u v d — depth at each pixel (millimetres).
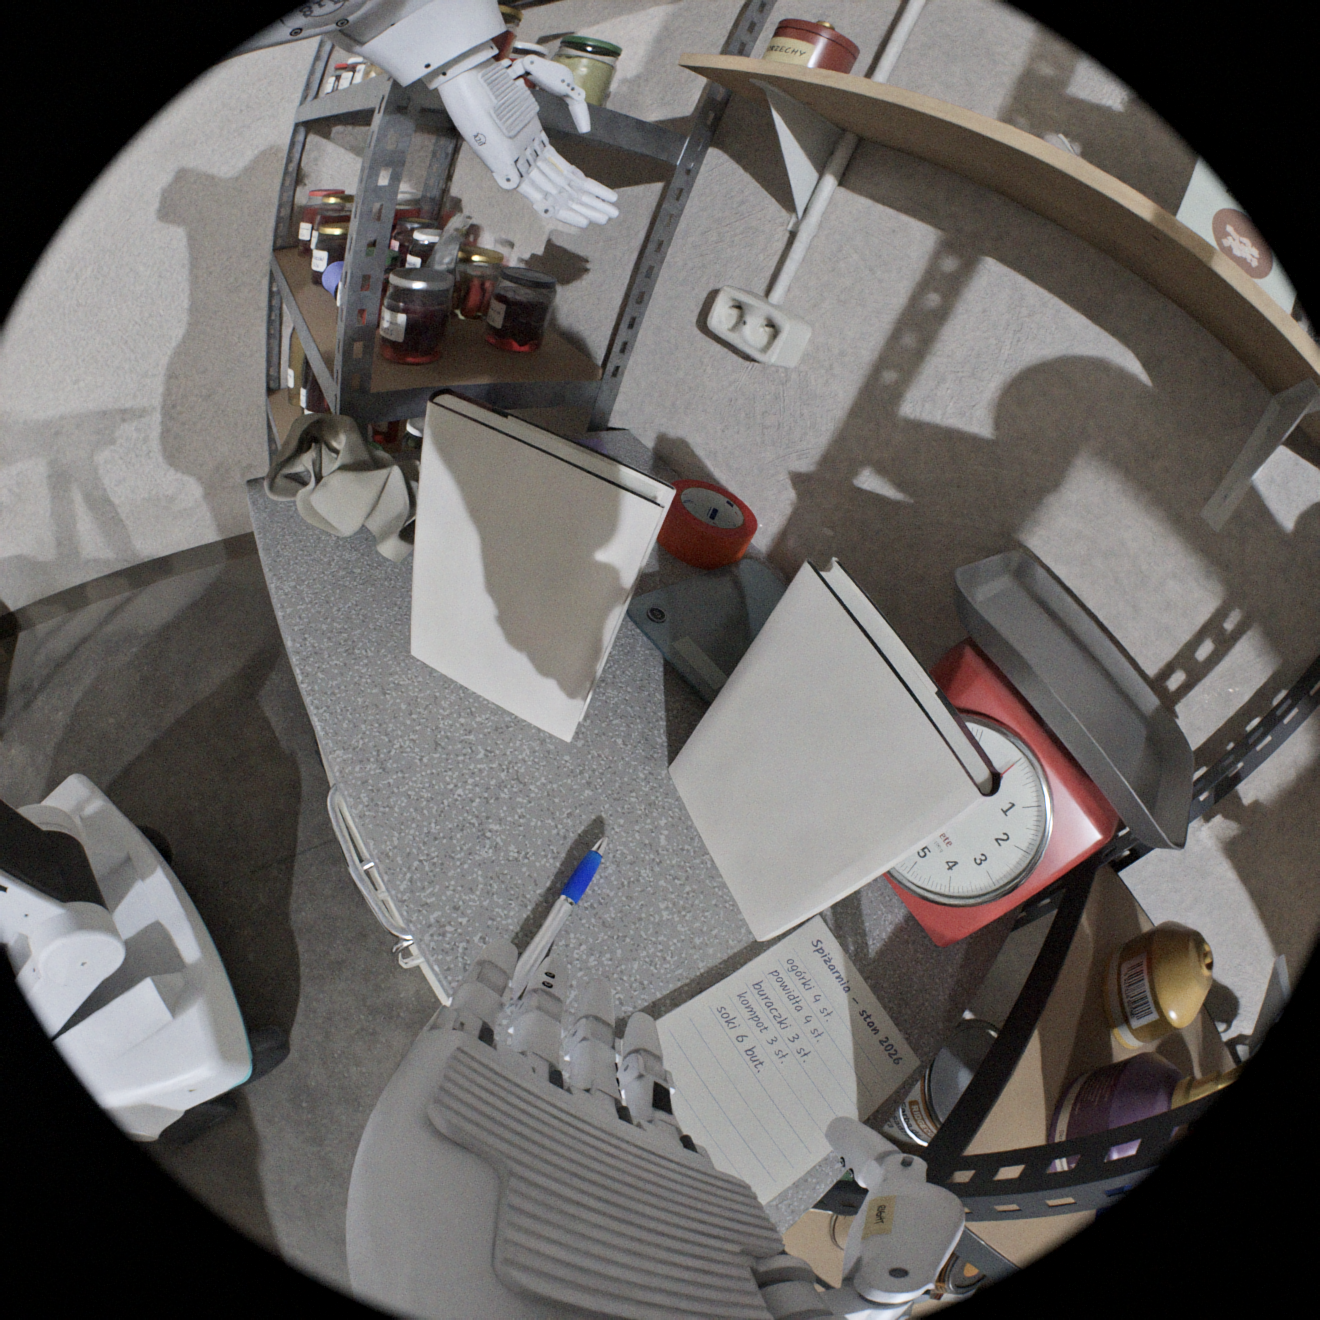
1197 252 164
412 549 487
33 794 724
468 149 936
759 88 372
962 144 277
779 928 338
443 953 290
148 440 987
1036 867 325
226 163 644
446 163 965
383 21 162
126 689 1028
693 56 350
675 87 543
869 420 549
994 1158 182
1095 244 301
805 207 500
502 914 319
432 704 404
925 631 572
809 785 305
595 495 285
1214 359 267
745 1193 76
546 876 347
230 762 1057
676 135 495
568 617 343
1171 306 280
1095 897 389
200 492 1203
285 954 849
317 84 617
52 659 946
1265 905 289
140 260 662
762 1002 322
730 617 561
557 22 619
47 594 956
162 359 881
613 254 739
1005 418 442
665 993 316
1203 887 358
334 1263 415
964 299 428
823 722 291
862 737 269
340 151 810
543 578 331
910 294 465
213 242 775
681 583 572
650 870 374
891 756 255
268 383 1130
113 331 726
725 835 378
